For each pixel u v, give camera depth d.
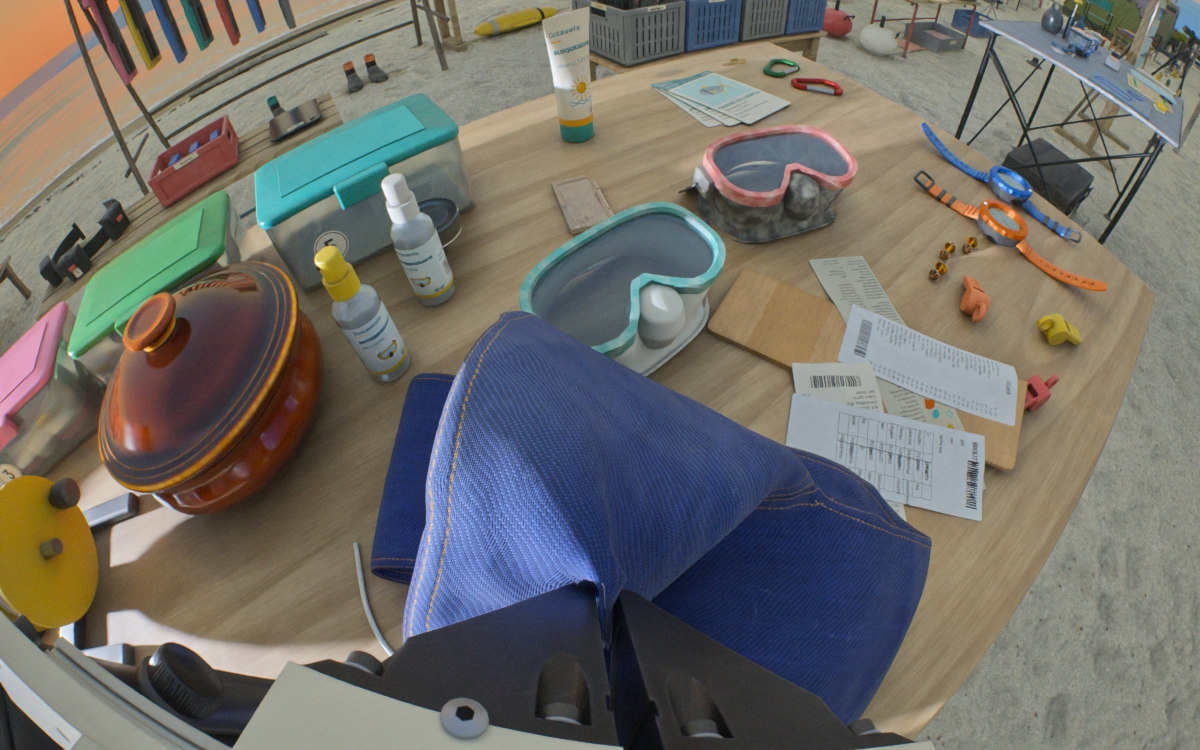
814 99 0.618
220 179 1.175
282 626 0.244
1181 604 0.720
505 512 0.111
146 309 0.236
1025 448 0.300
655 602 0.178
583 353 0.189
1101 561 0.853
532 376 0.145
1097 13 5.835
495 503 0.112
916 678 0.221
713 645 0.089
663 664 0.077
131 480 0.211
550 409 0.133
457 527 0.112
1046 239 0.446
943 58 2.855
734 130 0.555
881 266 0.413
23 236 2.325
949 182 0.502
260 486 0.271
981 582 0.248
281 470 0.285
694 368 0.353
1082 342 0.356
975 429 0.304
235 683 0.112
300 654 0.235
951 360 0.340
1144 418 1.076
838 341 0.358
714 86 0.626
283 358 0.267
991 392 0.315
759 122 0.569
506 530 0.109
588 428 0.136
